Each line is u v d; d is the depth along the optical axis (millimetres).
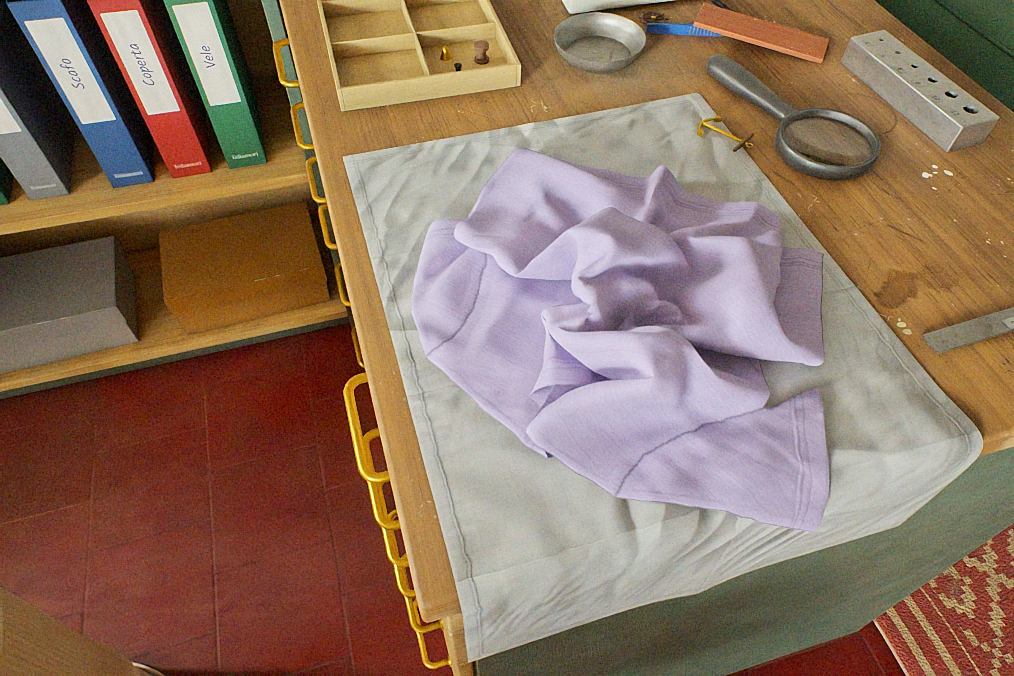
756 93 646
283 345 1508
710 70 676
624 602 478
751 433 442
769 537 455
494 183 555
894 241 551
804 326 494
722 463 427
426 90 651
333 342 1514
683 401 438
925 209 574
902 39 727
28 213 1121
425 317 495
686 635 716
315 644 1145
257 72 1347
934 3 1247
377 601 1186
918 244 550
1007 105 1145
